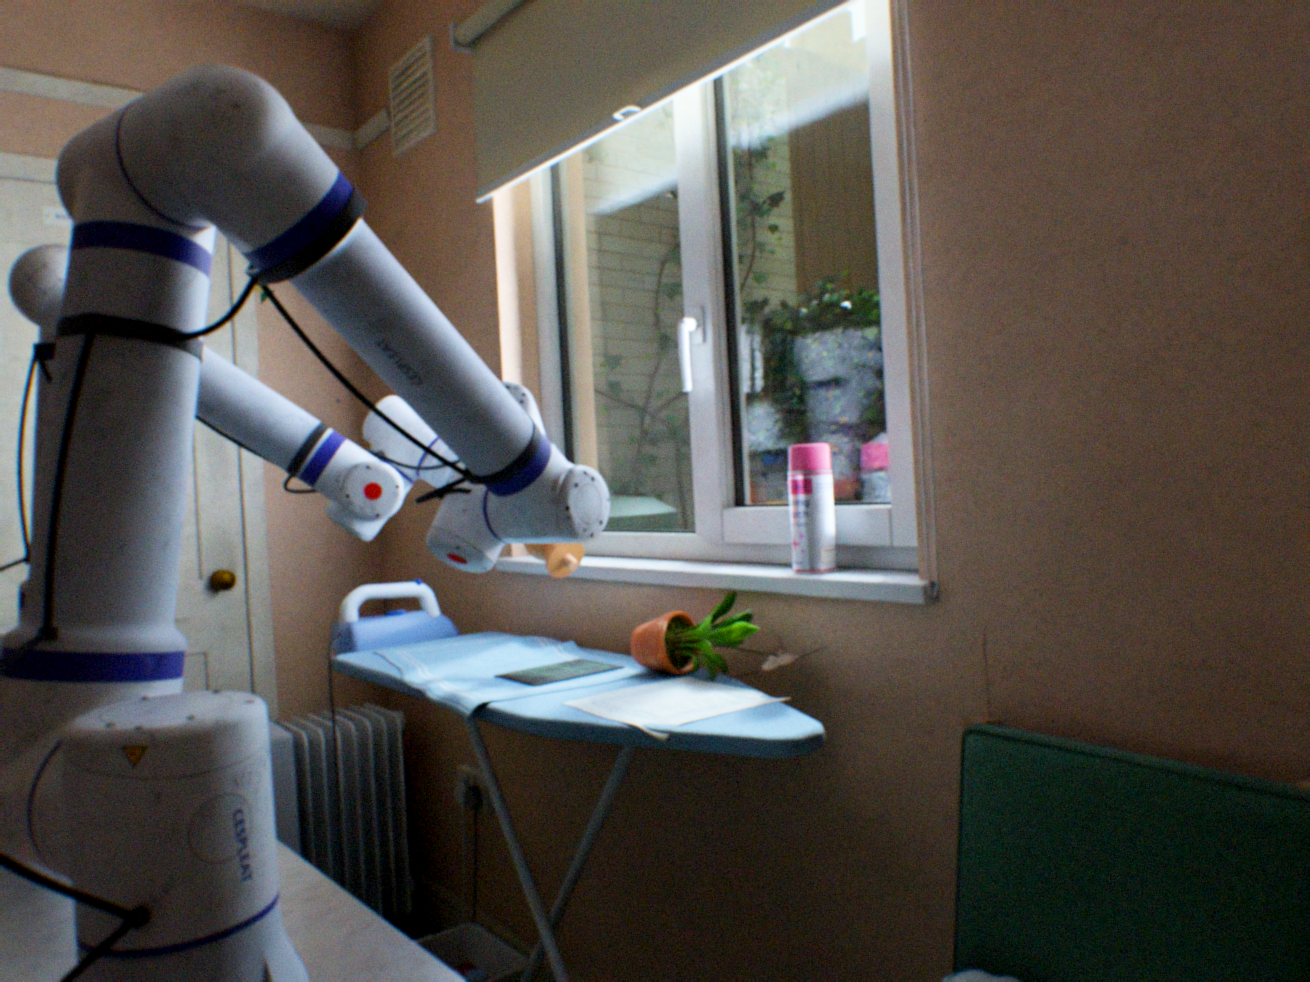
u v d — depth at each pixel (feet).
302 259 3.010
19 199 7.230
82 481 2.878
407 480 5.683
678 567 5.620
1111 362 3.618
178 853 2.413
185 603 7.913
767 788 5.167
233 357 8.234
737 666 5.307
